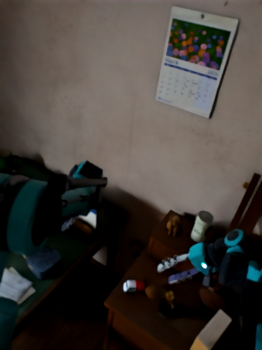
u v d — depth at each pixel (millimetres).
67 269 1107
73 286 1796
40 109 1416
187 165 1101
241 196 1037
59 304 1557
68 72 1206
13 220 327
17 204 332
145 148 1173
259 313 384
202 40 857
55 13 1103
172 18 874
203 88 922
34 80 1342
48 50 1209
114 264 1712
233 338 336
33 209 335
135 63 1019
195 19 841
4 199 335
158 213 1309
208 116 956
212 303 953
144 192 1294
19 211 329
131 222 1443
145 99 1065
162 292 871
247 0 756
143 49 978
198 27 847
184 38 882
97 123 1253
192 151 1060
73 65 1174
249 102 873
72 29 1095
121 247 1457
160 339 874
